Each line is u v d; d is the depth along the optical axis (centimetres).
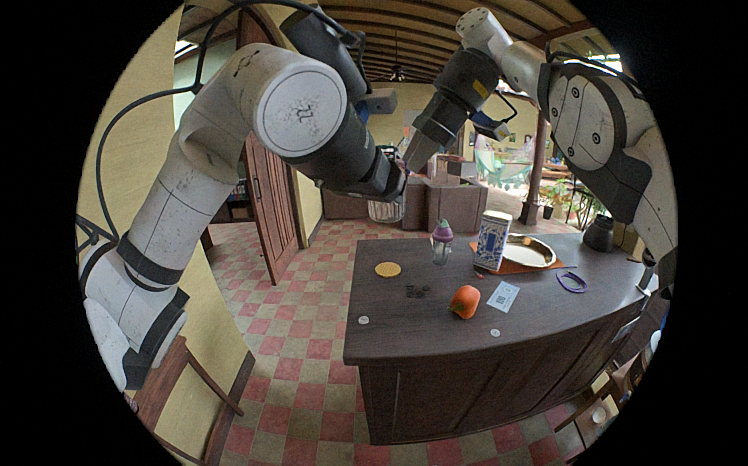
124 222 52.2
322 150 18.2
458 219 331.0
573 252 83.7
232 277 240.9
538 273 72.1
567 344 56.9
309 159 18.6
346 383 131.1
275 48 12.2
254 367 136.5
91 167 32.2
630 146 9.0
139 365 10.5
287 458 80.7
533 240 90.4
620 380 48.2
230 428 89.8
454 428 82.8
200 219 15.2
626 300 49.2
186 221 14.2
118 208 48.8
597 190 12.6
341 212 400.7
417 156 33.9
